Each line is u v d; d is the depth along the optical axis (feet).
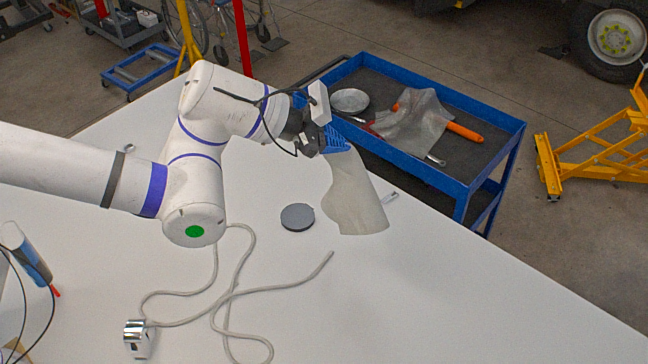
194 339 3.665
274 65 11.656
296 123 2.706
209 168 2.503
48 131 10.291
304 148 2.727
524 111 9.950
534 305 3.707
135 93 10.781
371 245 4.249
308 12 13.702
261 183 4.871
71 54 12.856
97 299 3.950
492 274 3.952
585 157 8.846
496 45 11.990
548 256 7.268
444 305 3.774
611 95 10.295
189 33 9.025
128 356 3.566
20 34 14.218
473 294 3.828
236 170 5.026
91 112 10.703
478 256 4.095
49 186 2.077
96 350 3.604
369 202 3.140
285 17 13.537
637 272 6.904
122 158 2.243
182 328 3.737
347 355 3.520
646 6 8.980
